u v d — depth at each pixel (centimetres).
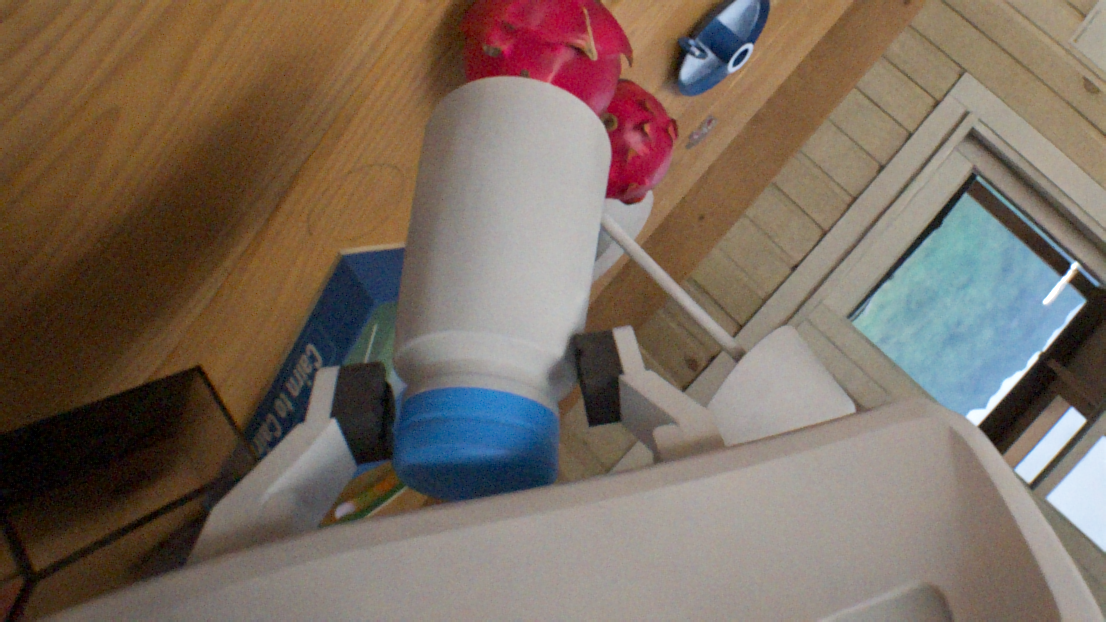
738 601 9.2
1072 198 117.5
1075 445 117.9
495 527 9.7
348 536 9.1
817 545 10.2
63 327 26.0
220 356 34.8
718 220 128.8
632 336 15.3
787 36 78.6
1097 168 117.9
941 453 12.0
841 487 11.3
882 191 124.8
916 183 122.4
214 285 31.0
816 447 12.0
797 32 80.4
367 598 8.3
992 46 125.9
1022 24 125.3
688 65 60.9
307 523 10.4
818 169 129.3
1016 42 124.4
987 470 11.5
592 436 129.7
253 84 25.6
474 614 8.4
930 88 126.5
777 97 130.0
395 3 29.6
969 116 122.1
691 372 127.7
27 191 21.4
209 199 27.4
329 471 11.7
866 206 125.0
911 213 130.7
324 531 9.1
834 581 9.6
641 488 10.8
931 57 127.3
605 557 9.5
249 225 30.5
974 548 10.2
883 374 127.2
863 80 129.3
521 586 8.9
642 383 14.0
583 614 8.7
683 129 73.0
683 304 63.1
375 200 38.2
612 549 9.7
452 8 33.1
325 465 11.6
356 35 28.8
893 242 130.6
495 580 8.9
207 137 25.3
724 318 128.7
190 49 22.3
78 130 21.2
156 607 8.0
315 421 11.6
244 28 23.6
